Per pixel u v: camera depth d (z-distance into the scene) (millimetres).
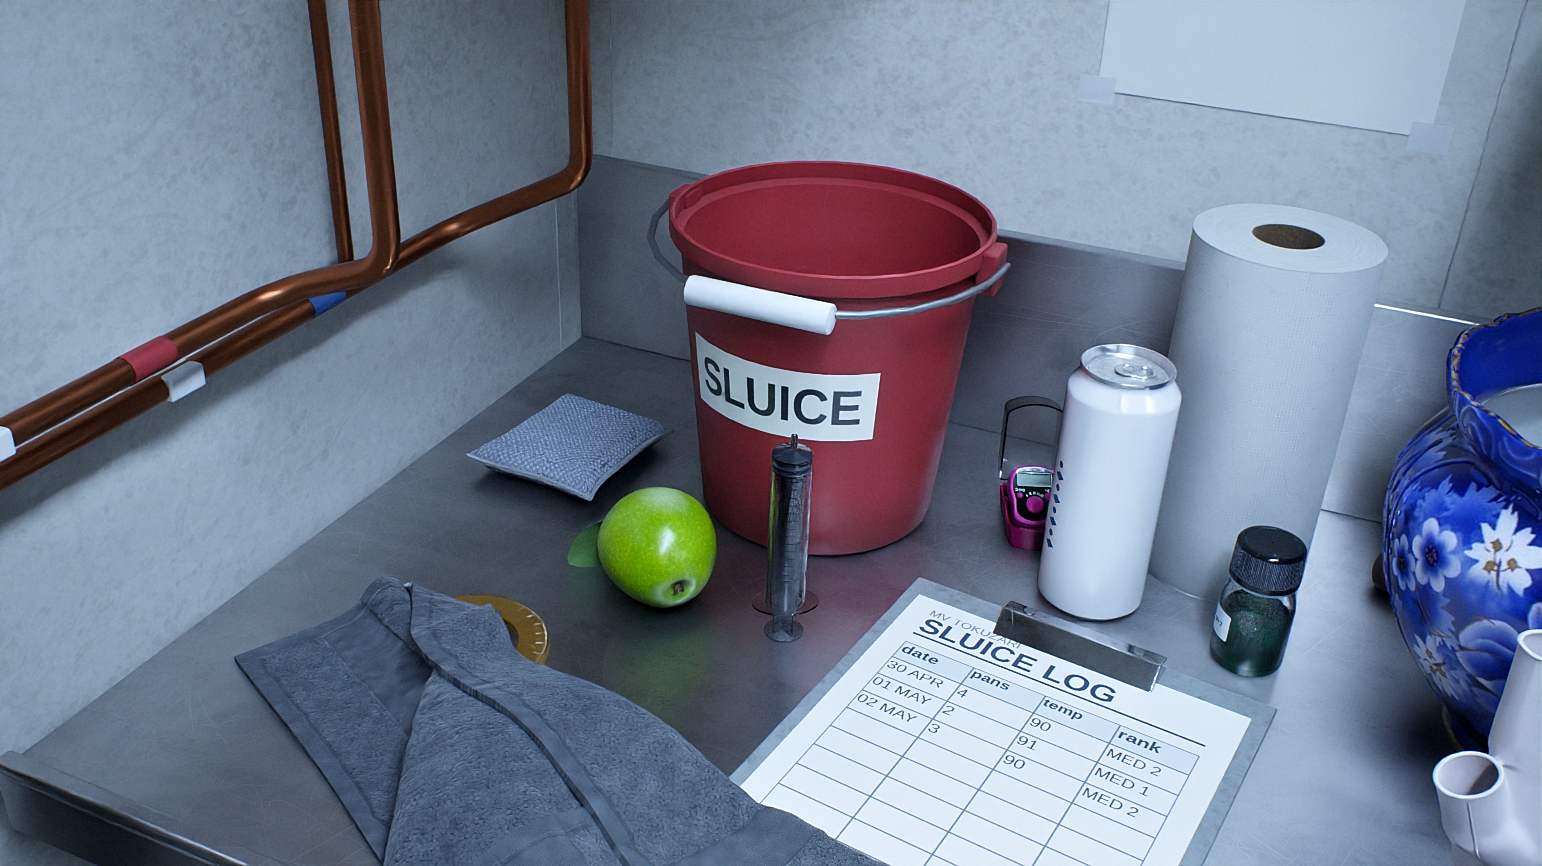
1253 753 787
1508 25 854
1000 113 1005
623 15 1092
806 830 702
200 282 818
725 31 1063
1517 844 595
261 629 858
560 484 987
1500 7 852
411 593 857
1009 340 1062
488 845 658
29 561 751
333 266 777
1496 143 884
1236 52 922
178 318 809
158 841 708
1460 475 717
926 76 1015
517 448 1009
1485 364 779
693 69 1088
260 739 774
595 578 916
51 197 712
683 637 865
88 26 709
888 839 720
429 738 718
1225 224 863
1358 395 973
